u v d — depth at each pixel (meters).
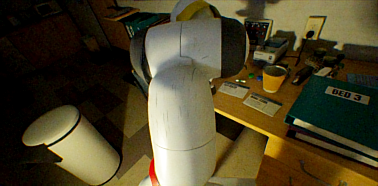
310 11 0.885
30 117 2.368
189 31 0.247
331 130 0.507
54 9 3.687
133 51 0.273
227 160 1.336
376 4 0.720
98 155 1.241
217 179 0.675
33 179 1.560
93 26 3.328
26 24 3.393
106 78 2.821
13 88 3.268
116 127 1.872
